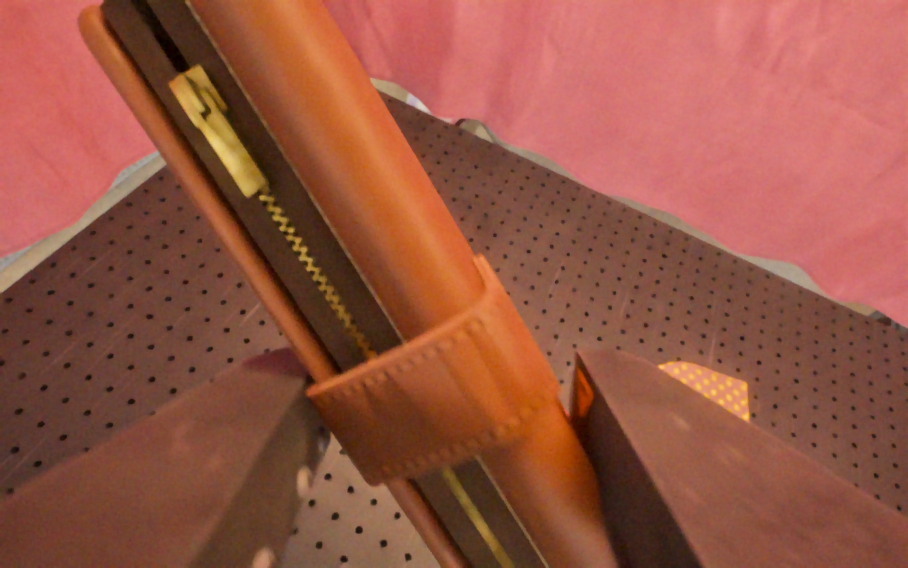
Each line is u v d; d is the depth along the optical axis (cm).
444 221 8.7
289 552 41.1
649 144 63.2
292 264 9.3
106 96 52.2
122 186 161.0
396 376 8.4
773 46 49.7
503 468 8.9
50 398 44.1
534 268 62.0
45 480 6.8
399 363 8.3
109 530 5.9
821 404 58.7
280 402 8.8
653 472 7.1
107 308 49.5
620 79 58.9
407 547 42.9
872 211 60.1
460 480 10.1
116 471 6.9
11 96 43.0
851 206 59.8
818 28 47.4
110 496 6.5
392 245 8.0
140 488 6.6
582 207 69.5
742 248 69.1
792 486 6.9
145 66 8.7
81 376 45.6
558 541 9.1
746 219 65.8
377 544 42.6
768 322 64.2
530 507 9.0
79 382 45.3
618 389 9.5
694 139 60.9
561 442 9.0
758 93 54.2
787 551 5.8
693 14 49.5
